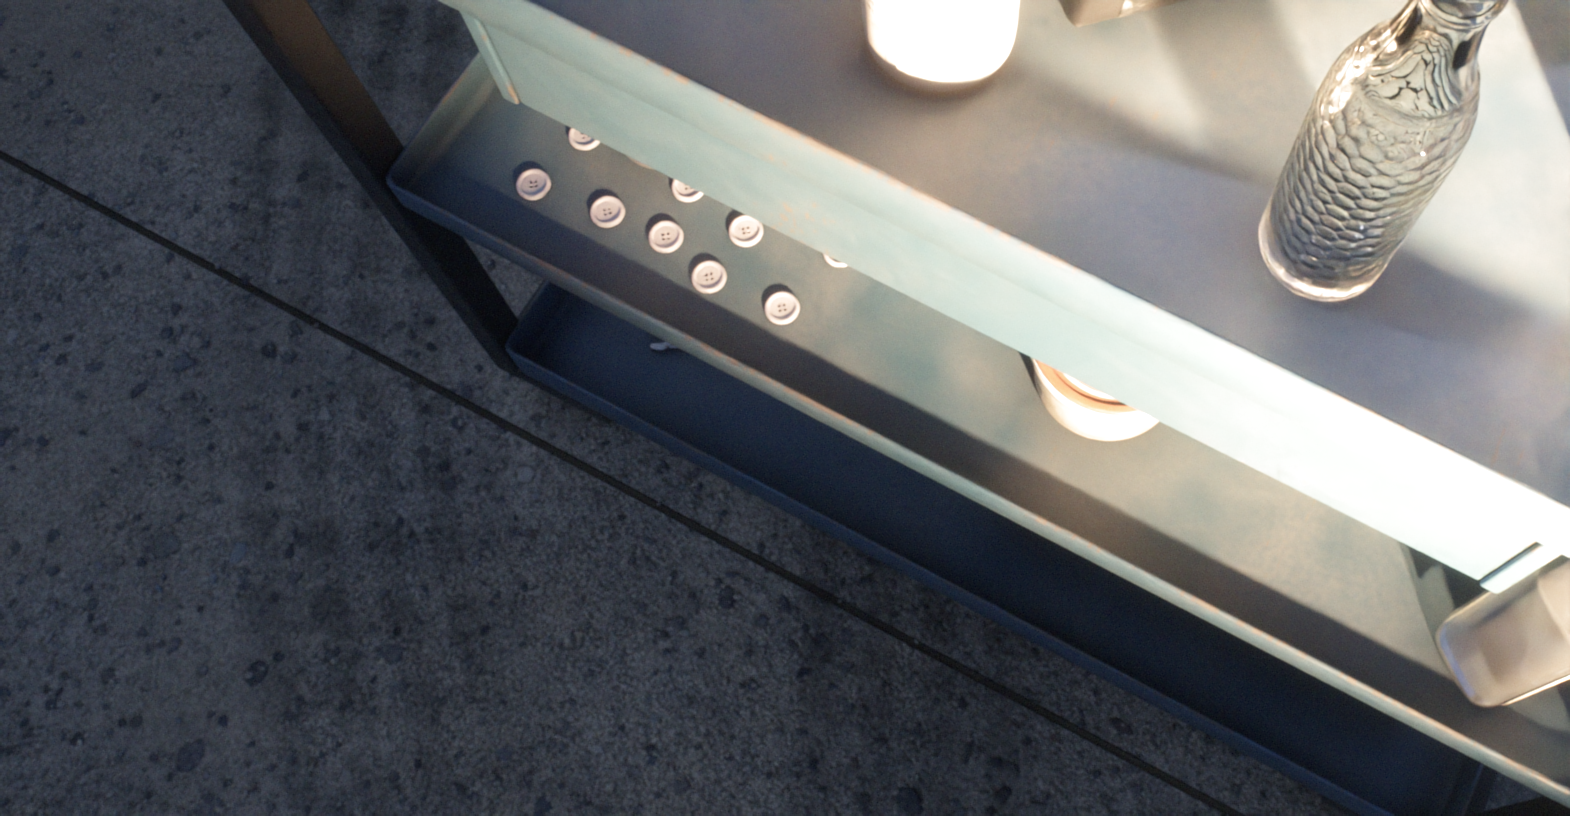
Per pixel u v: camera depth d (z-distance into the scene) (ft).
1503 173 2.246
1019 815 4.558
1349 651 3.149
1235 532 3.235
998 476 3.259
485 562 4.776
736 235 3.437
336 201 5.221
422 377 5.030
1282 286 2.162
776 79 2.254
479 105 3.543
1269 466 2.374
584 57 2.188
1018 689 4.698
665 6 2.293
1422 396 2.108
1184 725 4.678
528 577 4.764
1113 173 2.219
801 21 2.294
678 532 4.838
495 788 4.524
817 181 2.165
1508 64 2.318
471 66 3.473
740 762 4.582
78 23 5.440
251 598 4.704
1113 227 2.186
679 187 3.477
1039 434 3.298
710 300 3.384
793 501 4.157
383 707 4.598
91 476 4.826
